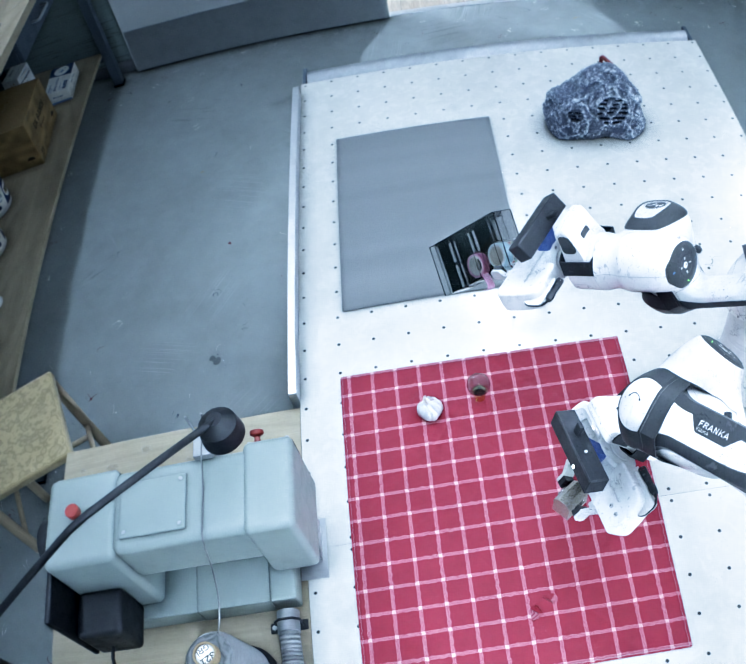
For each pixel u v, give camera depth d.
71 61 3.300
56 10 3.016
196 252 2.892
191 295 2.806
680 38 2.150
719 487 1.549
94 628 1.300
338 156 1.942
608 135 1.940
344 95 2.057
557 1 3.506
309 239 1.834
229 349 2.697
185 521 1.247
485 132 1.958
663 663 1.418
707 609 1.454
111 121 3.286
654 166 1.901
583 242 1.155
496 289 1.751
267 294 2.788
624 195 1.860
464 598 1.474
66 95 3.030
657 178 1.883
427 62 2.125
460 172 1.899
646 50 2.109
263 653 1.435
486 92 2.037
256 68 3.369
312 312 1.744
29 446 1.991
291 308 1.714
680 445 0.890
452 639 1.445
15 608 2.342
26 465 1.968
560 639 1.440
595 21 3.424
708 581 1.475
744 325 1.441
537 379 1.653
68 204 3.066
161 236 2.941
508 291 1.215
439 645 1.441
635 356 1.672
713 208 1.840
